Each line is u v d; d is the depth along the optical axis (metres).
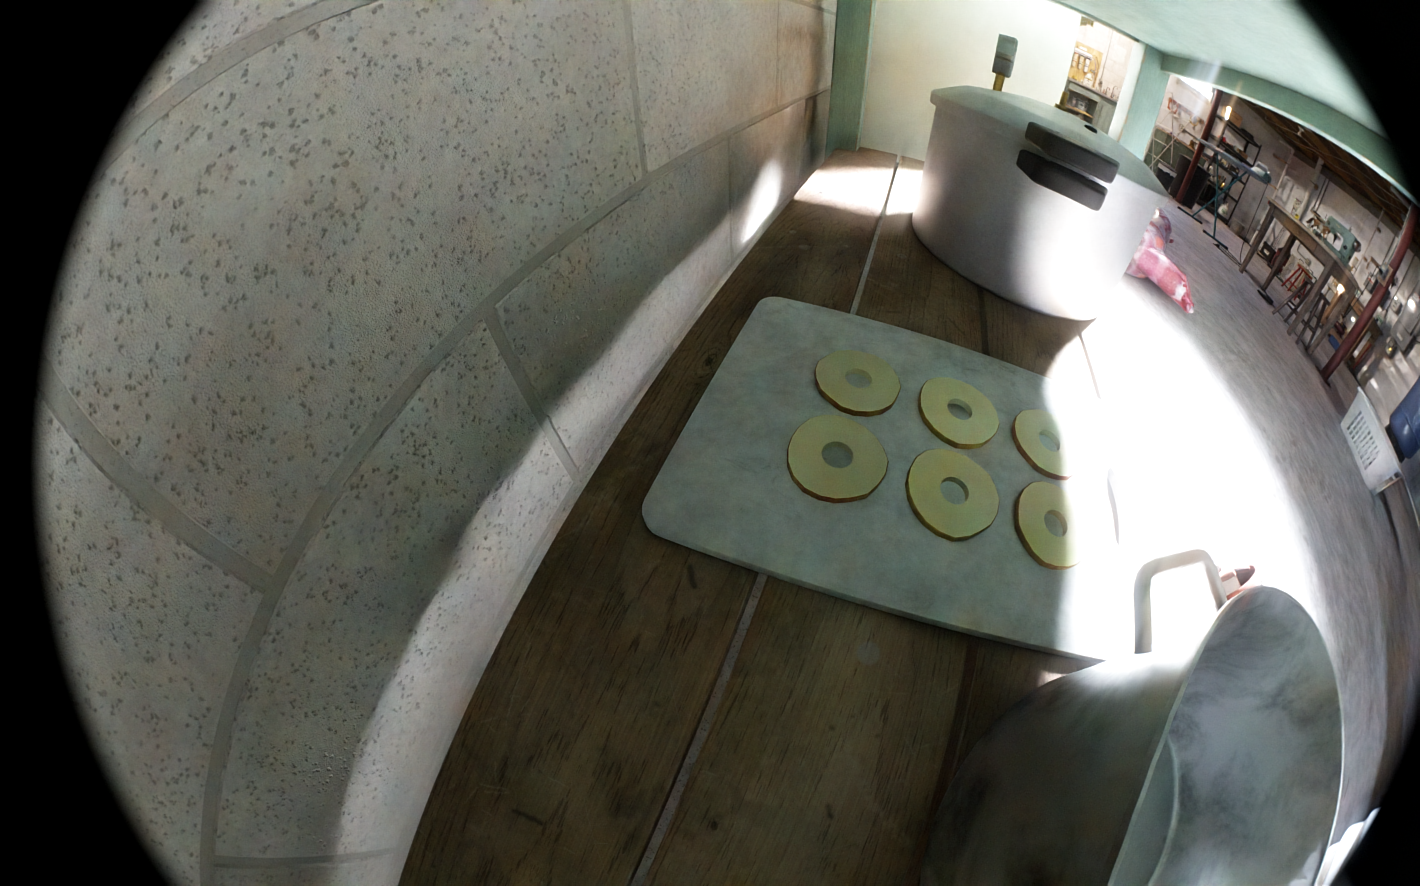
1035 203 0.325
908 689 0.215
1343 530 0.422
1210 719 0.131
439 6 0.087
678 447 0.296
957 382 0.327
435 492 0.224
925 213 0.463
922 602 0.234
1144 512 0.273
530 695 0.210
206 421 0.073
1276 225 2.561
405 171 0.131
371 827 0.157
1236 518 0.500
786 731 0.204
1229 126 2.234
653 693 0.215
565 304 0.297
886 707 0.210
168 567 0.054
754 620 0.241
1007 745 0.156
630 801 0.179
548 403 0.316
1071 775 0.098
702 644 0.232
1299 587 0.381
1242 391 0.736
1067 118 0.280
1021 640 0.216
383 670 0.191
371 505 0.176
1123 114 0.430
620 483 0.292
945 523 0.256
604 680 0.218
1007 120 0.282
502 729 0.196
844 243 0.488
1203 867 0.070
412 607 0.216
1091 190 0.247
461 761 0.180
